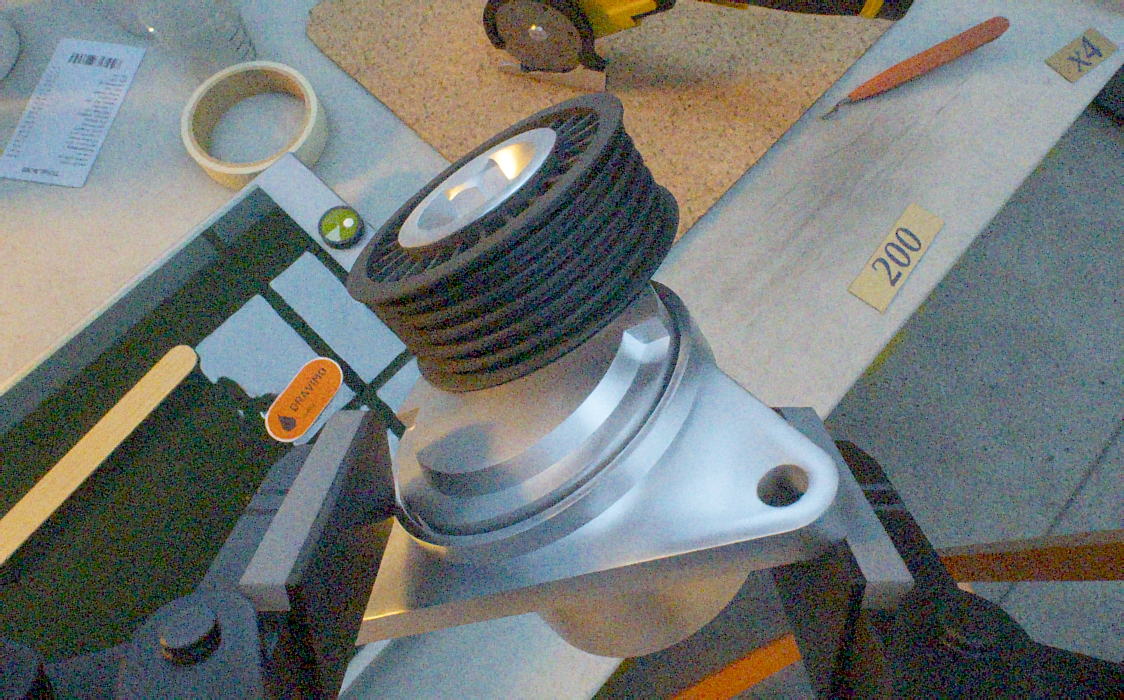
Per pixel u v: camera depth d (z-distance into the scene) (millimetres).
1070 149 1394
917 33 508
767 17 511
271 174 437
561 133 135
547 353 114
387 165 479
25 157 488
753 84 490
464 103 490
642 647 118
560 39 452
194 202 473
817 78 491
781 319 433
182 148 488
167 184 478
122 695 63
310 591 79
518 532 96
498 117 485
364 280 125
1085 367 1236
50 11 536
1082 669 69
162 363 388
